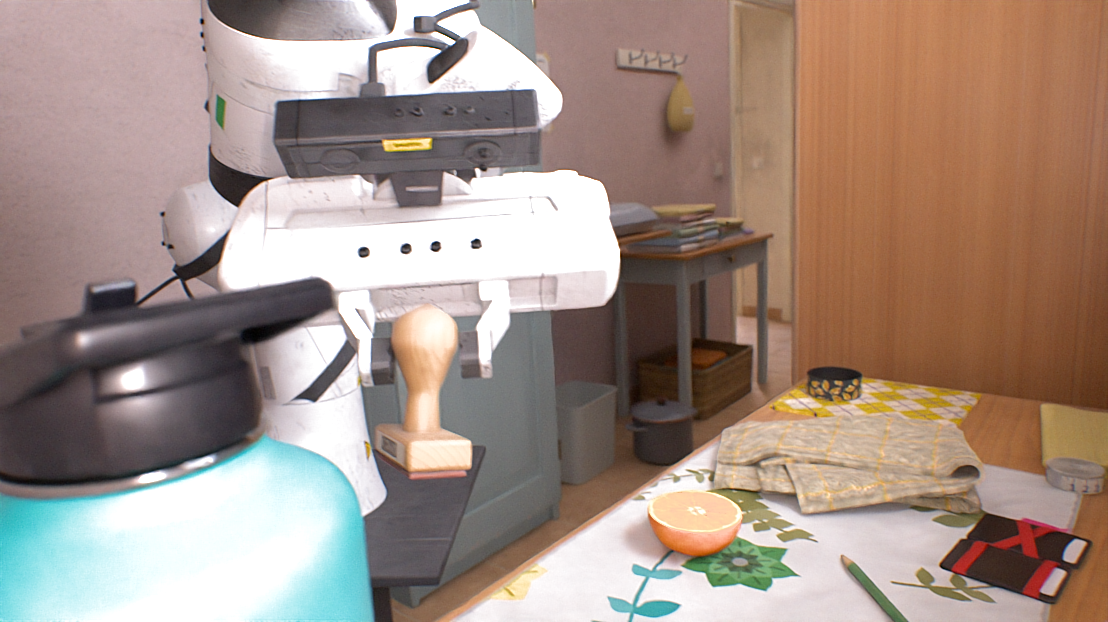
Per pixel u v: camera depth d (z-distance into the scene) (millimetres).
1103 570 536
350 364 857
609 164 3431
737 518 574
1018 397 949
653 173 3721
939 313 989
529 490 2437
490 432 2274
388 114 357
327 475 241
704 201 4140
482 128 356
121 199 1865
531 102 364
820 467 685
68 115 1763
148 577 184
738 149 5356
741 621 500
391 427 367
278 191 401
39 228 1736
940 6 925
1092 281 879
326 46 445
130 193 1880
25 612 176
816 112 1042
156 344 168
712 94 4113
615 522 645
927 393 917
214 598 186
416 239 389
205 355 202
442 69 412
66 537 190
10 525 195
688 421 2988
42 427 188
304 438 831
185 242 749
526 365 2388
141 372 191
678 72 3730
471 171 455
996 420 829
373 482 888
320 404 832
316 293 200
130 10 1847
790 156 5097
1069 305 897
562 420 2813
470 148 363
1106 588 515
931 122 954
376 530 829
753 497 677
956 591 520
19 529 193
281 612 198
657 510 591
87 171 1803
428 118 357
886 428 735
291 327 217
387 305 395
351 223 400
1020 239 916
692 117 3785
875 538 595
